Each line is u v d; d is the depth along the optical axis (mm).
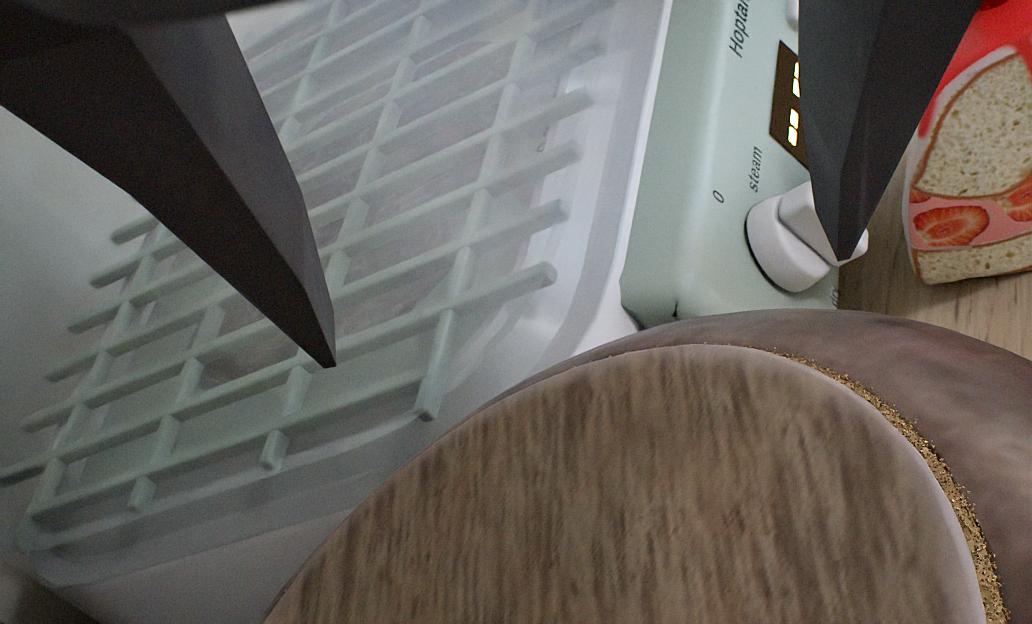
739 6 433
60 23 132
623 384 258
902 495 206
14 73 141
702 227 376
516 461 264
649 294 367
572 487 250
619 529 236
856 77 161
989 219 380
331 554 282
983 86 355
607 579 231
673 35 430
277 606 283
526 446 265
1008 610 189
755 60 427
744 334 253
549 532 246
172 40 153
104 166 152
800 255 381
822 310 260
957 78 354
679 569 223
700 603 216
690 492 231
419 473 280
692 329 264
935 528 199
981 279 401
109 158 151
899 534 202
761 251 382
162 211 158
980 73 353
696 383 246
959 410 217
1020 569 192
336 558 280
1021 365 233
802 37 179
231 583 417
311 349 180
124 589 431
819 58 173
